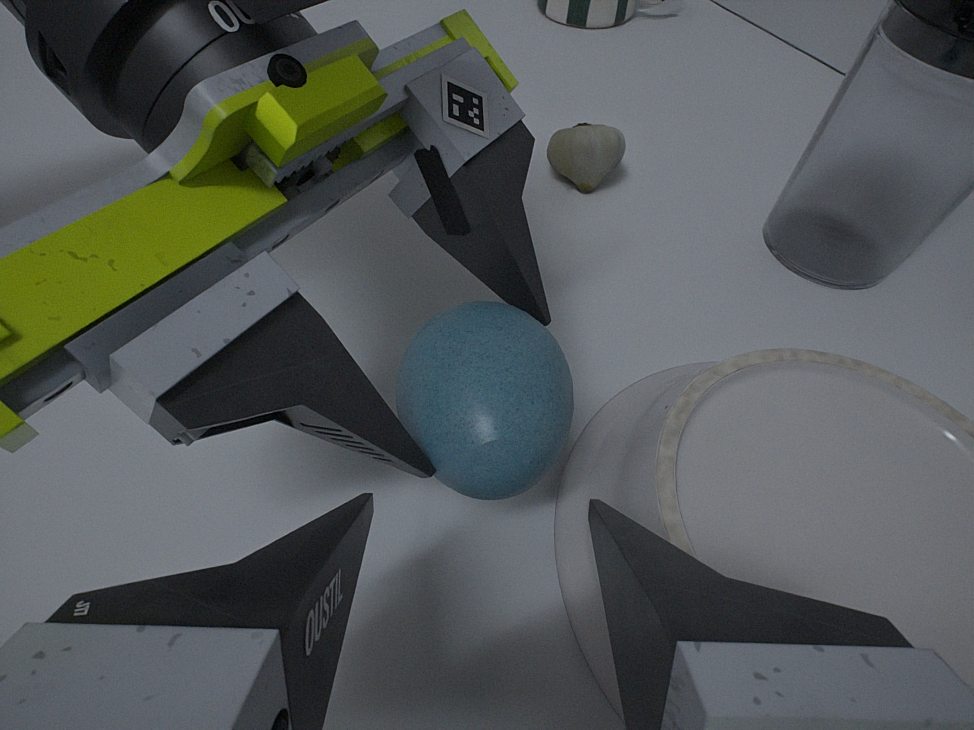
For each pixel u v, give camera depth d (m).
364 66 0.128
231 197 0.125
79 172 0.332
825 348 0.264
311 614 0.089
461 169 0.159
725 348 0.263
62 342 0.101
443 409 0.139
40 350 0.098
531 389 0.141
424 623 0.185
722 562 0.157
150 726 0.062
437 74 0.158
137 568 0.194
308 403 0.119
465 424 0.135
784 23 0.468
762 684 0.069
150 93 0.117
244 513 0.207
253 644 0.073
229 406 0.107
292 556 0.100
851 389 0.195
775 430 0.184
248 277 0.112
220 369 0.107
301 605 0.084
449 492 0.214
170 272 0.114
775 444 0.181
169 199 0.117
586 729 0.169
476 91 0.166
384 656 0.179
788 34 0.468
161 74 0.115
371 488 0.214
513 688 0.175
